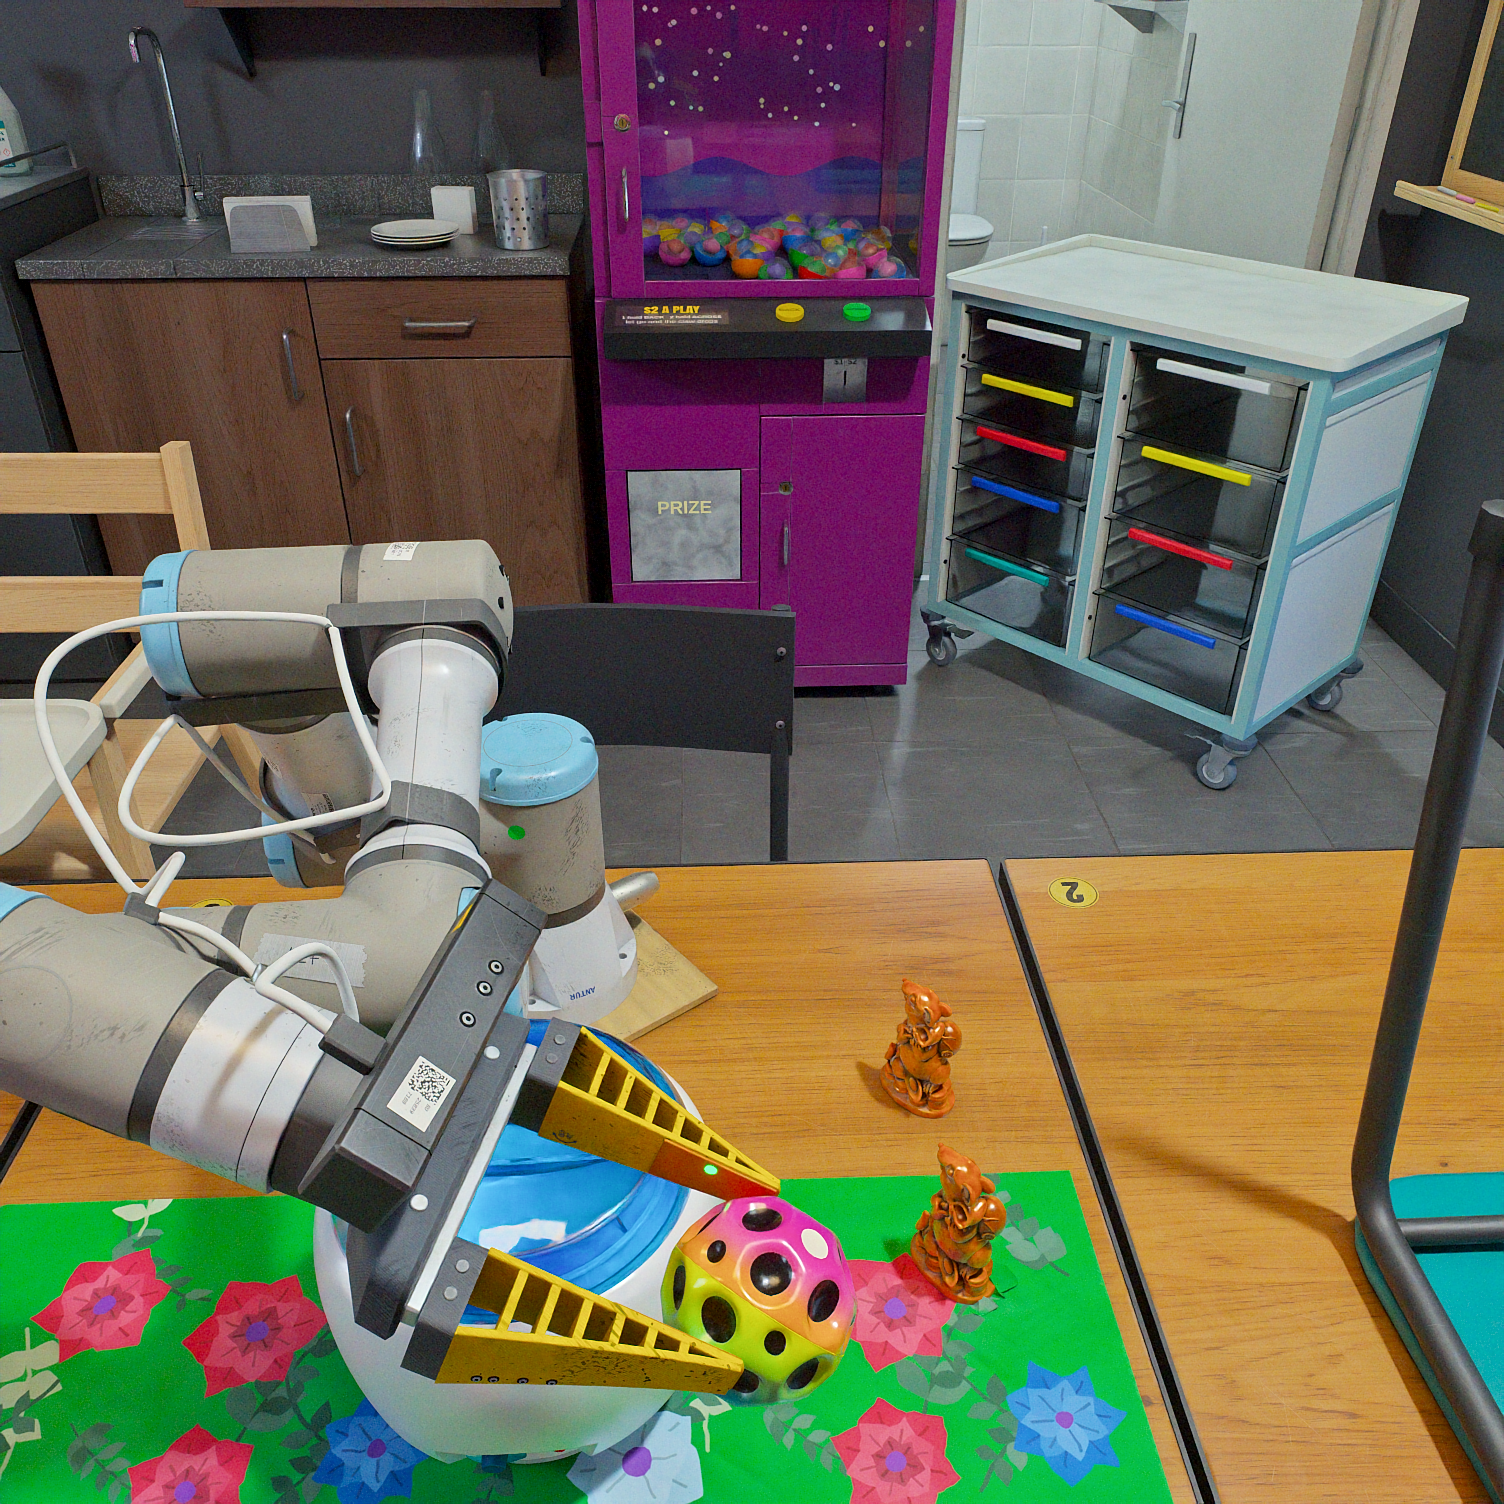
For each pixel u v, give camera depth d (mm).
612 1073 497
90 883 1081
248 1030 428
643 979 967
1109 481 2447
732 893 1070
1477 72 2657
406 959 510
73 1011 417
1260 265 2543
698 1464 668
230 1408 693
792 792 2511
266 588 633
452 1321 392
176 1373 710
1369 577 2574
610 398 2415
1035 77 5260
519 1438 593
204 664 636
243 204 2458
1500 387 2645
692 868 1098
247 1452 673
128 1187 817
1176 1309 745
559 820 851
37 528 2661
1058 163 5437
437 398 2594
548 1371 410
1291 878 1088
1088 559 2538
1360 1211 761
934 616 2888
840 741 2672
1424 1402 698
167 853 2340
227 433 2614
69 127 2713
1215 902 1061
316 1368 713
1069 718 2752
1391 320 2246
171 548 2740
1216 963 997
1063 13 5142
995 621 2800
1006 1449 675
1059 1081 896
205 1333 731
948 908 1053
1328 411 2113
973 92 5279
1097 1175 844
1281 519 2213
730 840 2377
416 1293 406
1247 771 2578
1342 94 2876
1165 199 3801
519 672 1378
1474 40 2707
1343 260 2976
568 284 2514
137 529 2714
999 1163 834
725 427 2454
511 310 2510
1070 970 990
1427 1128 859
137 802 1524
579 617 1352
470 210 2607
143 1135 425
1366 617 2644
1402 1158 838
